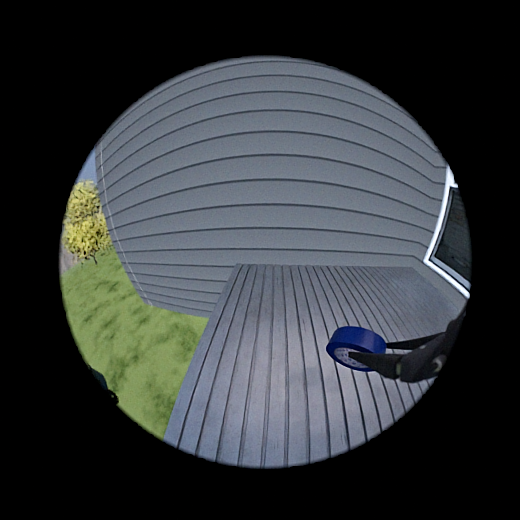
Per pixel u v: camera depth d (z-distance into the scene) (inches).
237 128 19.42
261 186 26.54
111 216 29.61
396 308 17.25
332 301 21.40
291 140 20.59
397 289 21.79
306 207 28.29
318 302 21.64
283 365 12.50
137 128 14.99
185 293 46.28
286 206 28.57
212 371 11.43
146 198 27.42
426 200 20.46
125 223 31.45
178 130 18.32
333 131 18.08
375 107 11.32
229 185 26.60
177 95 12.06
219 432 5.39
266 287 25.62
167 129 17.59
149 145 19.12
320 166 23.04
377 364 3.16
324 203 27.35
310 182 25.23
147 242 35.28
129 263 41.31
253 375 11.45
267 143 21.32
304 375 11.47
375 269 30.09
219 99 14.78
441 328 9.37
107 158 17.25
